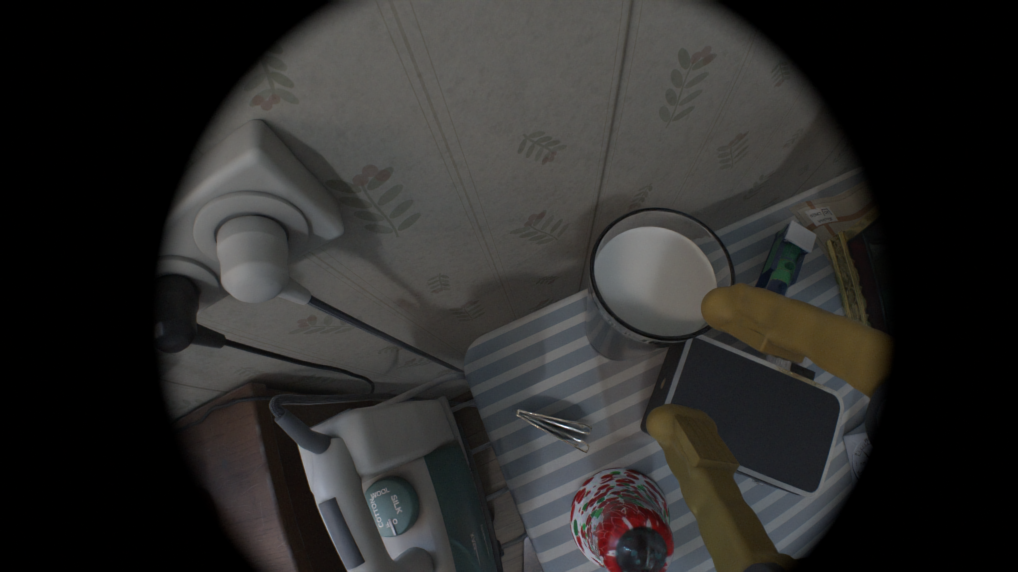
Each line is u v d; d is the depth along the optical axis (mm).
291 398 192
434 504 246
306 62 129
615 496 254
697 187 422
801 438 232
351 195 214
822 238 340
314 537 351
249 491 314
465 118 199
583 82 207
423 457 261
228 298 241
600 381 319
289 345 351
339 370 329
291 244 182
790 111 329
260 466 321
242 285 142
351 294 319
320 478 187
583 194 332
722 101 276
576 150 268
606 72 206
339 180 199
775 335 106
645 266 213
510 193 284
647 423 158
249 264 141
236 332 285
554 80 198
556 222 360
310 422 446
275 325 306
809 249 290
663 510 264
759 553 90
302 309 304
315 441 192
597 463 297
